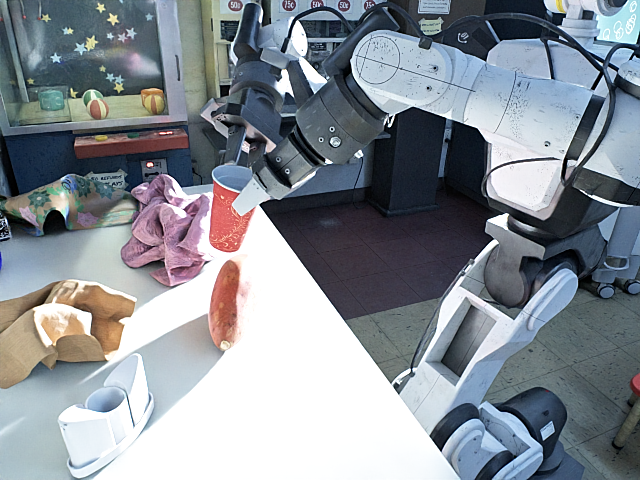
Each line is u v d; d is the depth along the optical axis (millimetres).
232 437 577
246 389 647
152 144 1912
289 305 819
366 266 2613
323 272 2547
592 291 2447
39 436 566
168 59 1896
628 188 469
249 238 1029
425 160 3118
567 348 2047
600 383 1863
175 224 885
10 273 881
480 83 481
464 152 3329
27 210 957
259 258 956
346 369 686
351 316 2215
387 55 495
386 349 2019
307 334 753
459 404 925
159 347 716
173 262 859
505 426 1252
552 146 465
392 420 606
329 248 2780
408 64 486
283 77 776
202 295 838
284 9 2360
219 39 2305
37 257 935
